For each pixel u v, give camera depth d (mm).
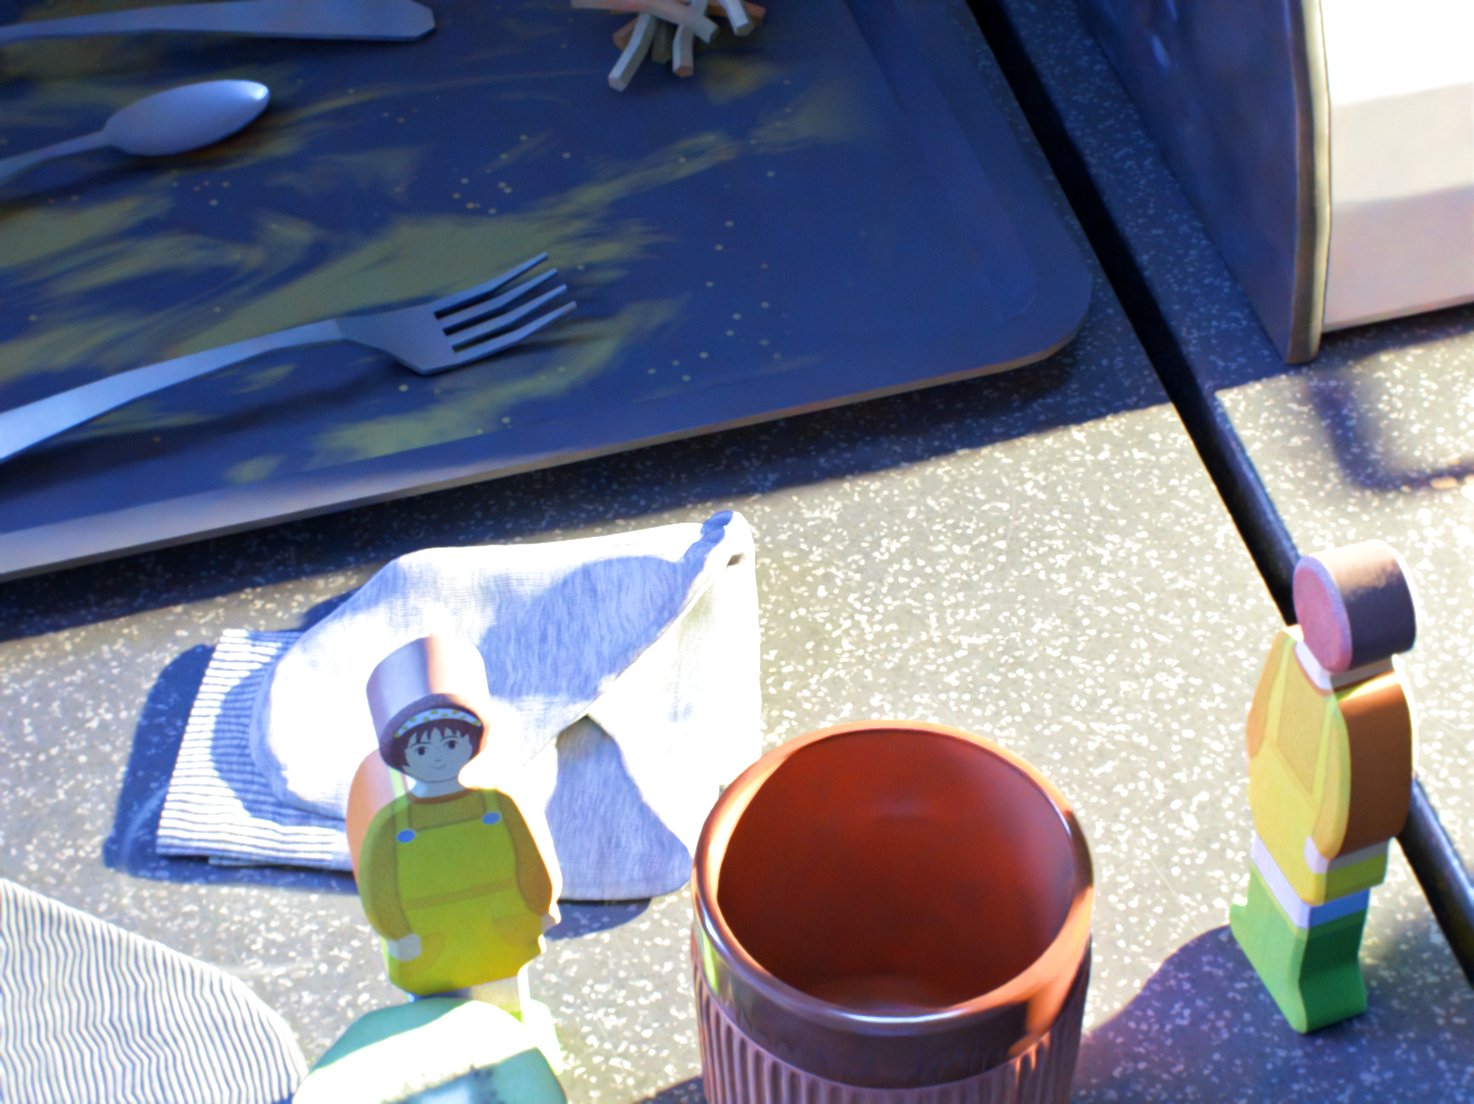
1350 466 885
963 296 926
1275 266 900
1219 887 790
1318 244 885
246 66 999
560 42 1005
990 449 891
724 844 693
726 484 883
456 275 934
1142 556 864
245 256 941
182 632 850
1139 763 817
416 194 958
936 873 732
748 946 725
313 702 821
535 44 1004
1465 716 825
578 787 806
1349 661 683
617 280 932
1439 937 780
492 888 704
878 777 714
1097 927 783
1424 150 884
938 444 892
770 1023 665
